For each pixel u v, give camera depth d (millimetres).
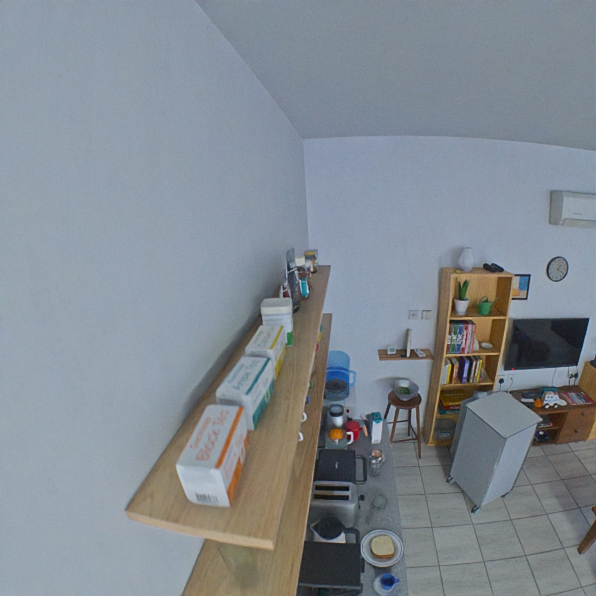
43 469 259
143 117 436
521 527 1894
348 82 1172
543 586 1404
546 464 2419
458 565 1740
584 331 2464
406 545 1981
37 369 269
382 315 2836
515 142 2162
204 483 373
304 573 896
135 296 448
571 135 1672
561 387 2733
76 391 322
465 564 1735
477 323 2704
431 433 2855
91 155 337
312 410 1065
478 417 2111
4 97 203
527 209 2324
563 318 2471
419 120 1797
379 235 2612
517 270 2508
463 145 2255
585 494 1976
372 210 2553
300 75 1083
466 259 2373
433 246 2570
